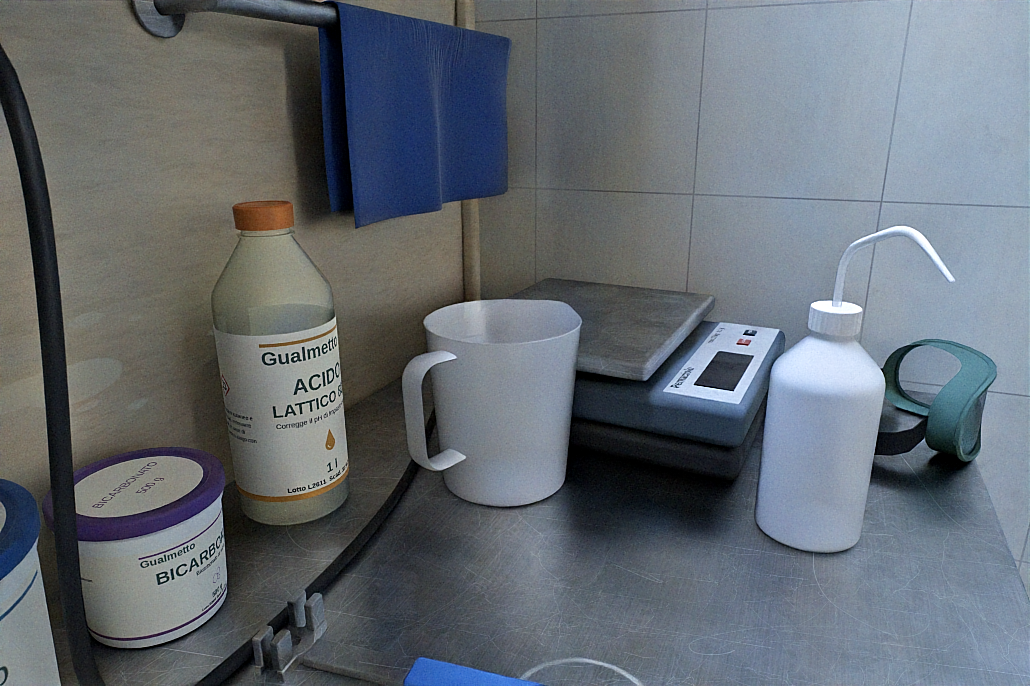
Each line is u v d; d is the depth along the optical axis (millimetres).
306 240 684
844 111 773
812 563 502
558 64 877
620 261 919
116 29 481
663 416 612
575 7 850
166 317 546
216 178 575
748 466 636
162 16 503
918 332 807
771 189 824
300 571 497
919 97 743
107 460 463
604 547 522
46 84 443
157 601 418
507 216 962
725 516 560
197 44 542
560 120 896
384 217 676
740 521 553
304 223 678
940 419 631
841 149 784
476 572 495
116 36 482
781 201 823
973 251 764
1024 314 762
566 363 551
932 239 775
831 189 800
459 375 539
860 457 489
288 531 544
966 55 717
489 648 426
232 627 444
